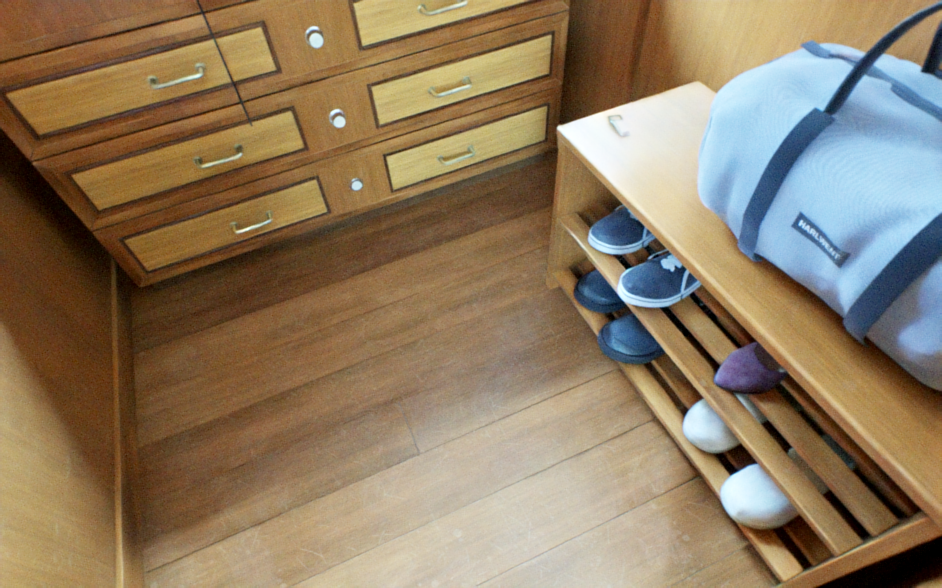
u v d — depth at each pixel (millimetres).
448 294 1346
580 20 1347
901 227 513
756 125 625
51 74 943
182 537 1024
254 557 991
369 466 1083
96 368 1128
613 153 917
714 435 949
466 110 1339
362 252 1462
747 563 922
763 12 873
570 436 1089
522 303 1310
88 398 1053
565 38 1302
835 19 772
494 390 1168
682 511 983
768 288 715
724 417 835
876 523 723
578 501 1008
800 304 695
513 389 1165
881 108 557
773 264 740
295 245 1499
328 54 1107
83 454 965
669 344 922
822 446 793
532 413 1127
